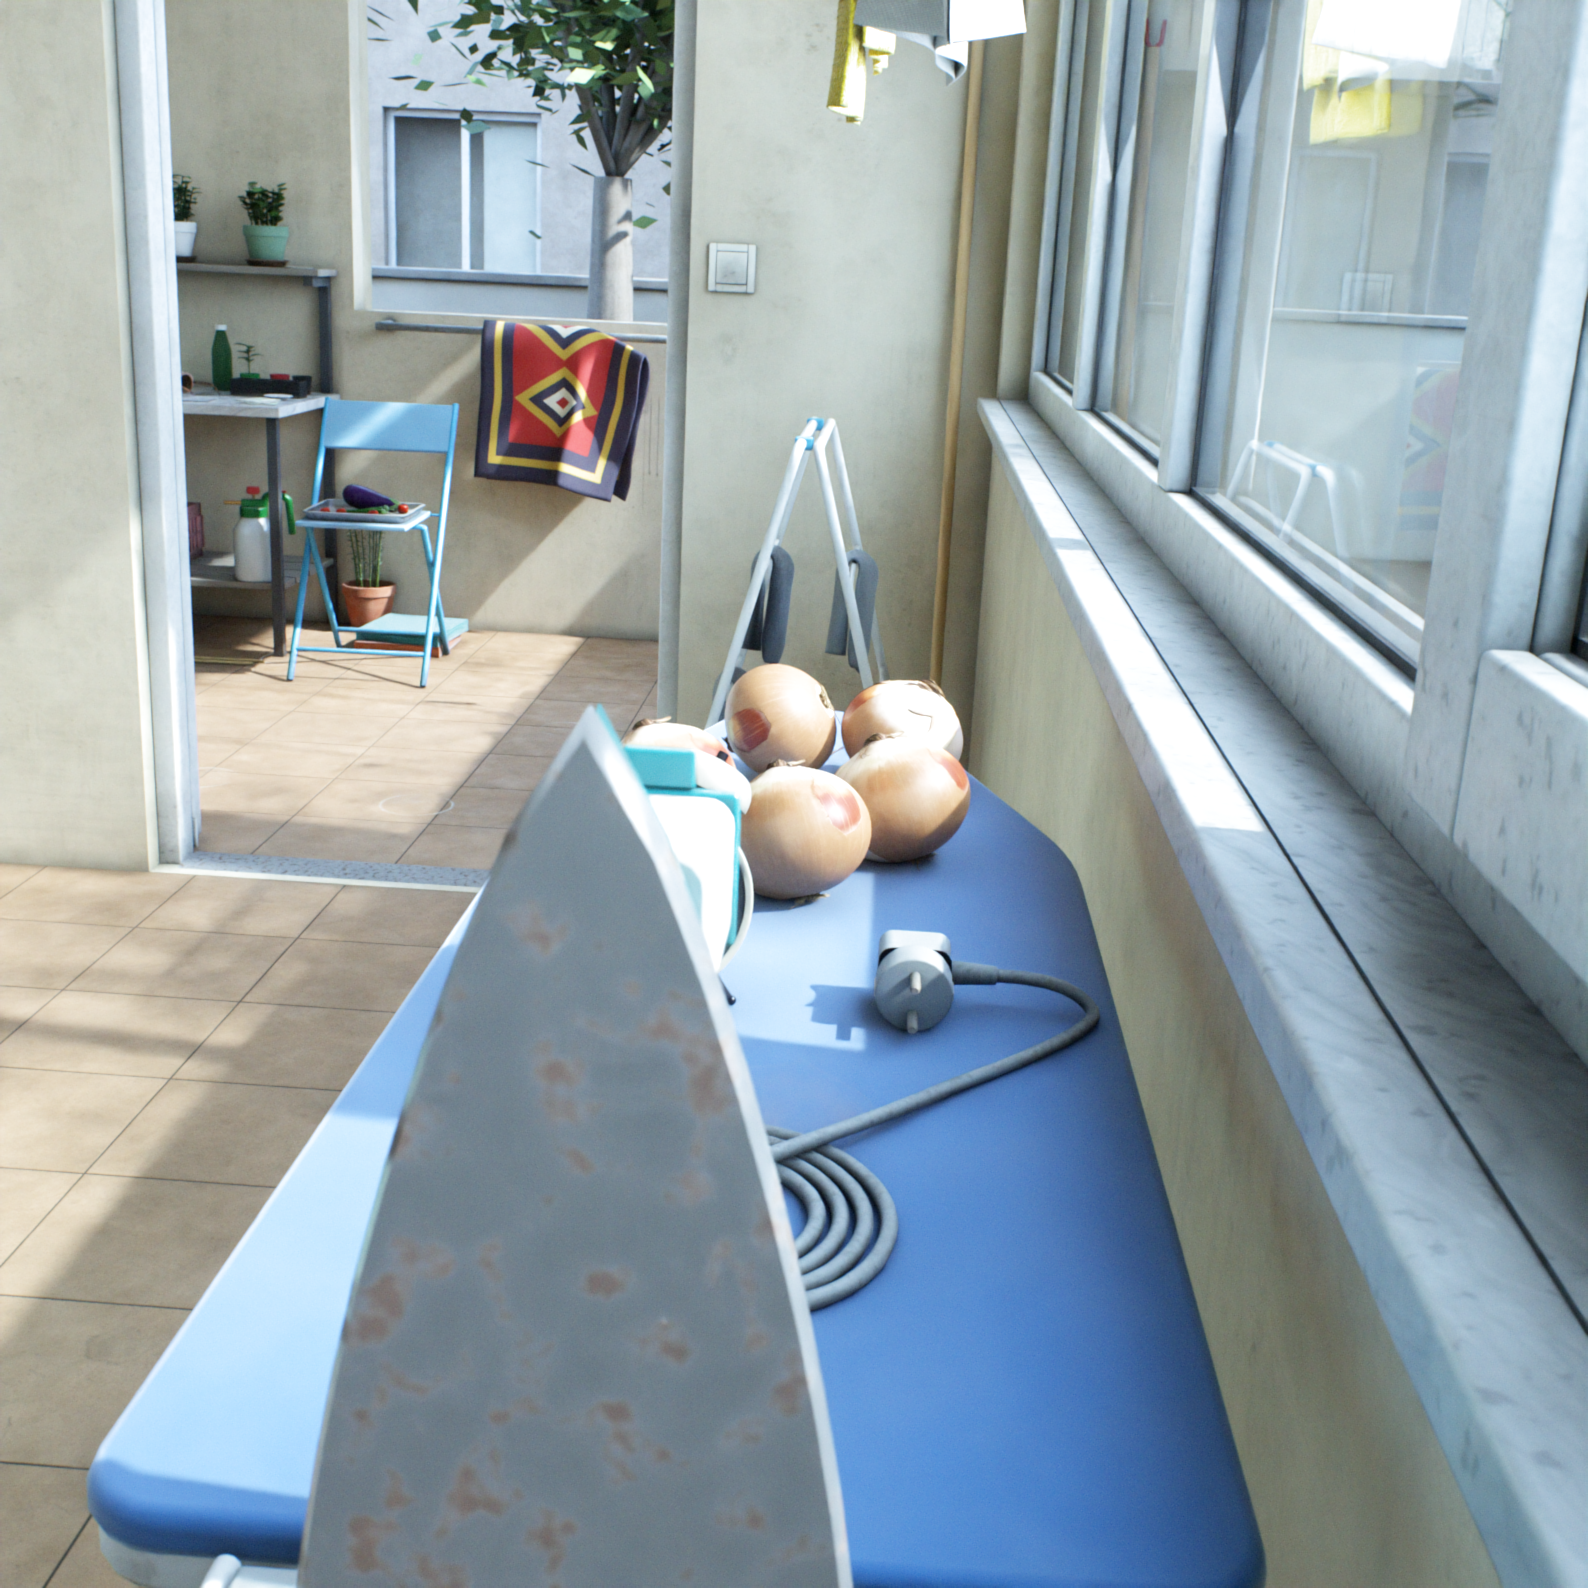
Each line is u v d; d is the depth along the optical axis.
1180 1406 0.587
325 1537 0.343
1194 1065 0.930
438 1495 0.339
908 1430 0.569
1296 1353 0.684
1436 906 0.692
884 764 1.073
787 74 3.168
